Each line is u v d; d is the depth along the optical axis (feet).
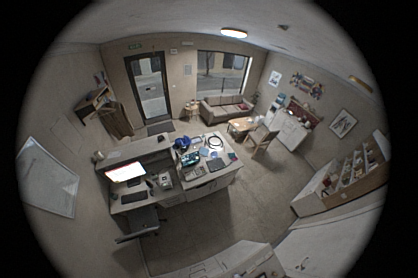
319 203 4.060
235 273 2.226
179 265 4.077
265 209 6.200
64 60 1.581
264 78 10.792
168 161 5.338
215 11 1.867
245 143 9.937
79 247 1.379
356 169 2.884
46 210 0.948
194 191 4.922
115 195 3.769
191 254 4.514
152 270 3.705
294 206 5.812
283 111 9.045
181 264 4.123
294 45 3.149
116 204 3.717
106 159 3.760
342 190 2.834
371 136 2.868
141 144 4.397
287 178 7.726
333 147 6.140
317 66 4.998
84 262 1.242
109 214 3.389
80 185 2.392
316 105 6.670
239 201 6.563
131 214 4.284
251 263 2.401
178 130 10.494
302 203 5.186
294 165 8.624
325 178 4.773
